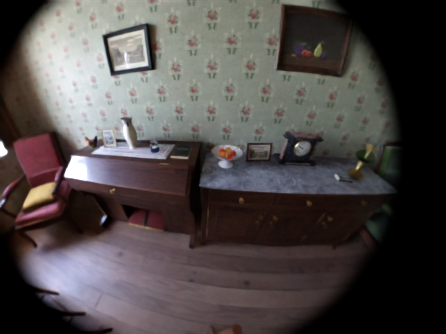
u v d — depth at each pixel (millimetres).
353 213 728
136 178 856
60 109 1263
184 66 891
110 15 763
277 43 707
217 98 966
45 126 1444
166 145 1112
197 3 675
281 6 586
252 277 935
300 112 894
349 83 709
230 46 778
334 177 760
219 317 718
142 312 746
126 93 1061
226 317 714
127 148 1089
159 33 800
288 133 882
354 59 628
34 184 1267
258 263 1028
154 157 941
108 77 1012
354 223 781
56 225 1341
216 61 840
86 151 1078
